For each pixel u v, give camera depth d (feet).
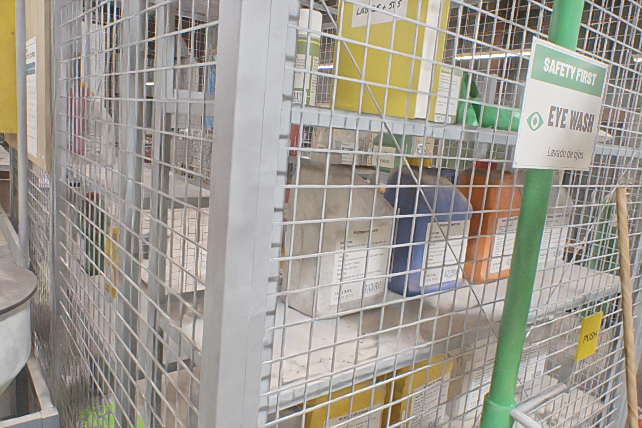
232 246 1.893
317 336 3.135
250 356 2.078
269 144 1.929
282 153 2.128
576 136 2.569
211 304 2.004
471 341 3.460
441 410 4.634
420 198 3.883
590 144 2.692
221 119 1.872
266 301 2.074
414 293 4.020
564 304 4.126
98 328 3.808
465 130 2.762
